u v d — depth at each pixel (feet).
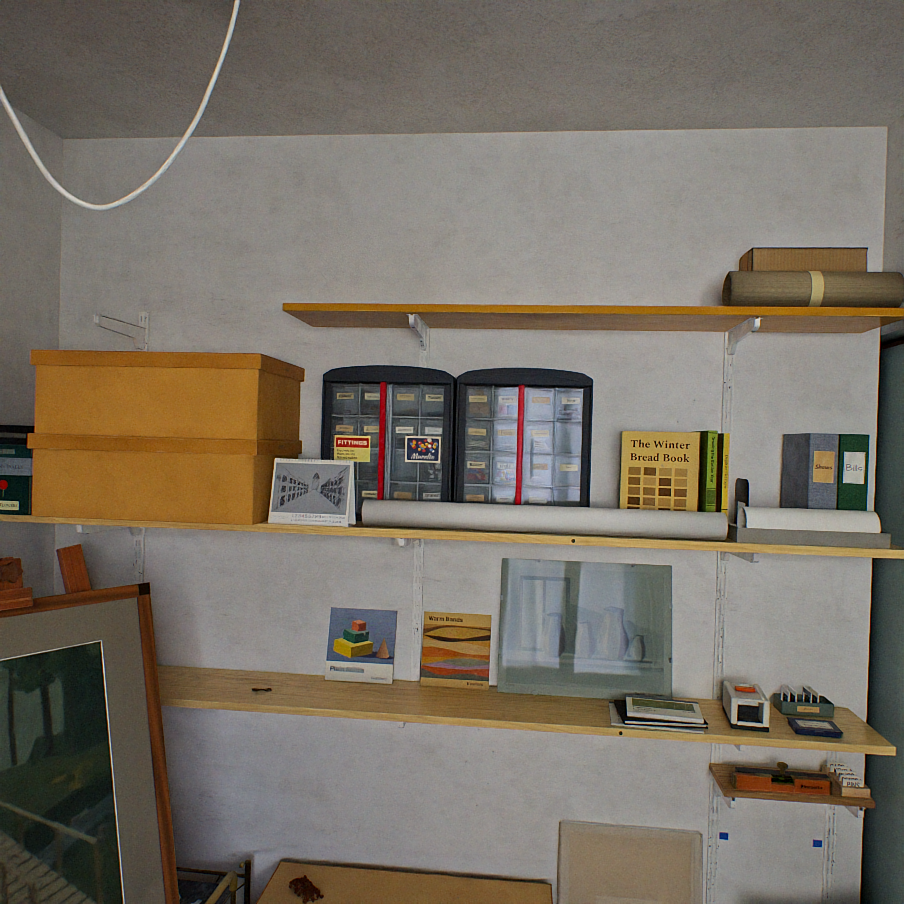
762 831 6.051
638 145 6.096
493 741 6.272
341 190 6.358
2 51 5.113
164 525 5.525
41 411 5.487
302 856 6.457
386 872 6.169
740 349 6.029
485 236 6.234
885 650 6.134
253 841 6.501
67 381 5.465
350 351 6.365
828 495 5.392
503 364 6.230
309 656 6.431
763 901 6.056
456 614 6.265
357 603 6.382
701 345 6.060
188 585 6.539
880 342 6.290
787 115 5.751
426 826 6.340
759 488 6.025
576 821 6.186
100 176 6.584
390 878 6.086
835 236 5.943
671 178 6.071
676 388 6.085
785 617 6.014
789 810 6.027
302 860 6.457
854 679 5.964
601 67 5.102
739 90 5.373
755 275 5.279
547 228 6.180
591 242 6.144
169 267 6.526
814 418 5.974
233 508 5.345
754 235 6.008
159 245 6.534
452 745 6.309
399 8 4.473
